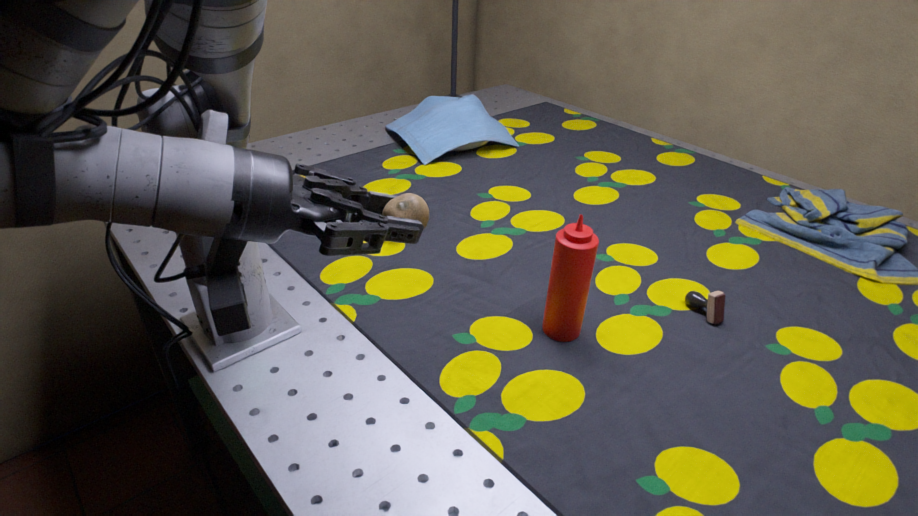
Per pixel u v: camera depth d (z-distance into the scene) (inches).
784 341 30.54
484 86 81.40
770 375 28.22
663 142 56.61
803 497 22.22
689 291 32.86
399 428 24.72
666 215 42.90
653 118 62.21
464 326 30.81
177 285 33.18
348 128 57.05
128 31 50.46
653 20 58.04
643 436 24.70
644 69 60.89
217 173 15.49
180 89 22.28
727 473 23.14
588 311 32.32
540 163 50.76
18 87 11.70
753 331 31.21
